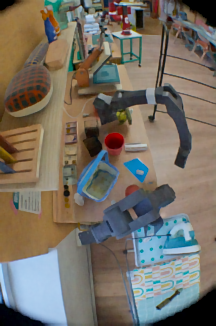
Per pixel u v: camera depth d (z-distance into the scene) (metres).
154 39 3.276
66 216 0.741
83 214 0.763
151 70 2.541
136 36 1.968
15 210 0.429
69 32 0.690
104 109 0.768
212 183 1.532
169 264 0.571
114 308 1.057
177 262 0.567
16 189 0.304
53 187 0.296
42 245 0.550
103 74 1.073
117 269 1.293
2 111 0.416
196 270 0.518
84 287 0.961
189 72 2.471
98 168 0.818
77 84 1.211
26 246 0.436
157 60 2.706
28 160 0.312
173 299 0.461
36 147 0.313
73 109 1.082
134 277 0.569
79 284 0.867
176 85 2.303
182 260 0.566
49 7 0.499
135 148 0.890
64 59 0.501
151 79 2.414
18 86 0.335
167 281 0.527
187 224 0.480
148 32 3.577
